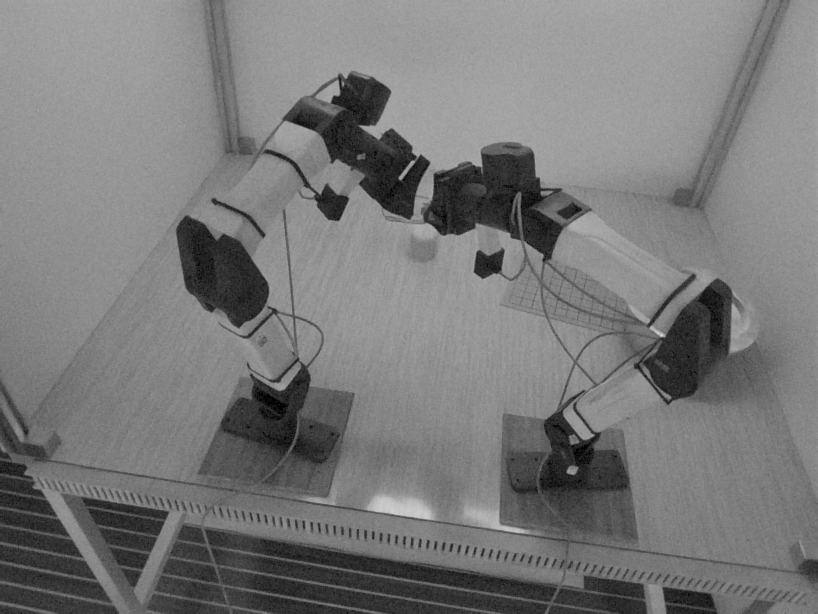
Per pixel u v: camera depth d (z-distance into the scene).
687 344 0.721
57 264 1.114
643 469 1.087
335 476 1.043
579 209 0.830
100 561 1.308
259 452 1.058
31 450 1.026
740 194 1.515
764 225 1.374
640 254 0.772
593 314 0.767
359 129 0.852
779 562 0.968
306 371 1.018
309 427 1.091
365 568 1.868
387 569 1.870
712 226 1.663
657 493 1.052
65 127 1.083
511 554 0.974
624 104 1.619
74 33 1.070
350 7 1.551
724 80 1.544
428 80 1.648
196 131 1.613
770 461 1.113
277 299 1.362
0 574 1.784
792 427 1.162
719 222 1.621
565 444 0.969
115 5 1.179
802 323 1.175
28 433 1.027
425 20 1.548
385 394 1.181
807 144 1.234
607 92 1.605
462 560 1.899
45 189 1.053
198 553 1.872
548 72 1.592
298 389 1.003
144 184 1.385
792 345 1.200
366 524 0.985
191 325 1.288
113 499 1.034
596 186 1.785
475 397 1.188
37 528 1.896
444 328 1.324
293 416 1.026
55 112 1.051
